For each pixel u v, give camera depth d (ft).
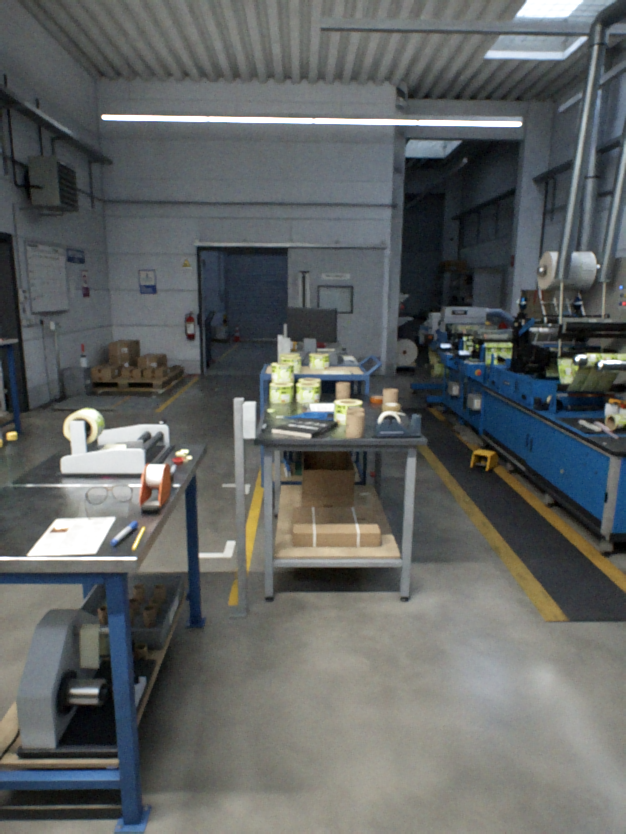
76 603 9.152
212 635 8.338
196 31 24.949
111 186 31.955
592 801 5.671
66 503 5.874
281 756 6.182
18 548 4.846
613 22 11.746
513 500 13.855
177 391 28.402
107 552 4.789
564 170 31.380
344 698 7.073
